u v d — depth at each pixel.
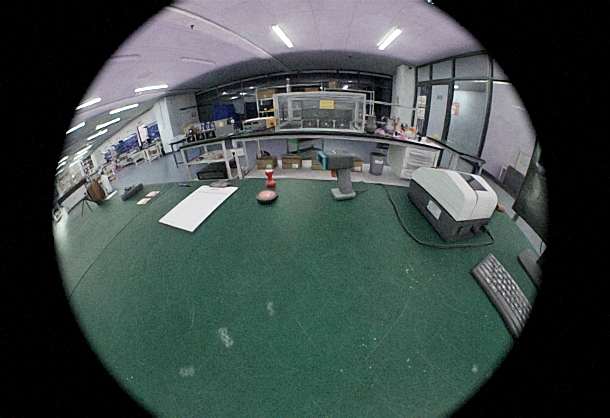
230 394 0.144
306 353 0.206
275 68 4.785
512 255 0.261
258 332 0.234
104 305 0.202
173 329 0.216
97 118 2.198
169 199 0.627
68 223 0.537
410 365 0.163
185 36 1.227
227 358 0.193
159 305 0.250
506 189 1.151
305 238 0.413
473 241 0.347
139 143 6.688
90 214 0.606
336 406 0.134
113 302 0.219
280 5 1.058
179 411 0.095
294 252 0.378
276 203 0.546
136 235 0.430
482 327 0.161
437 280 0.279
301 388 0.161
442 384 0.115
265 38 2.128
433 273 0.295
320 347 0.213
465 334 0.168
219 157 2.128
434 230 0.404
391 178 2.051
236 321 0.248
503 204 1.238
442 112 2.473
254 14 1.202
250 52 2.797
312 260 0.358
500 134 1.342
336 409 0.130
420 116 3.479
